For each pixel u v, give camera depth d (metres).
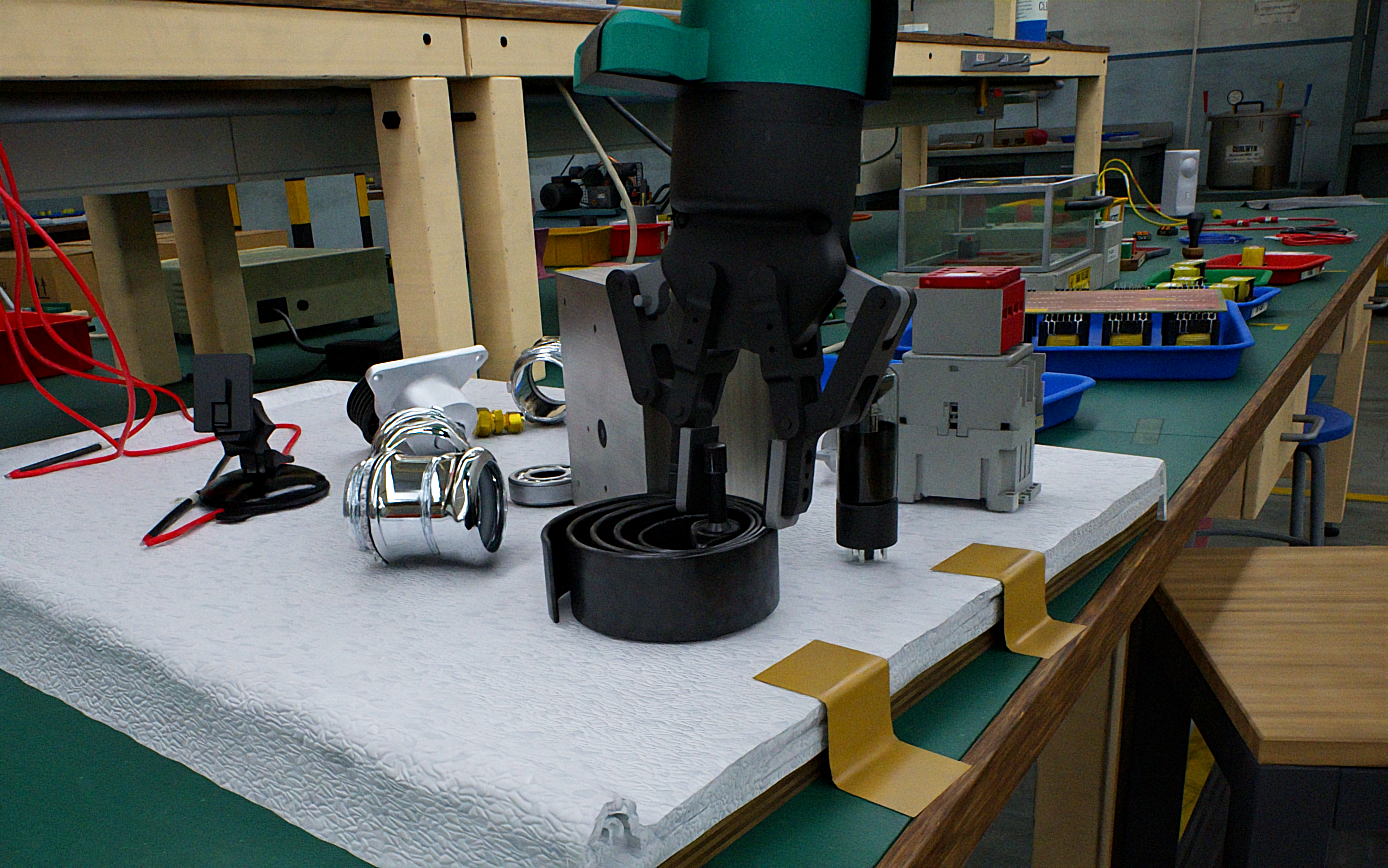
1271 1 6.249
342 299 1.794
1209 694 0.758
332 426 1.015
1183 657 0.818
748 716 0.471
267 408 1.108
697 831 0.434
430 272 1.178
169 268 1.736
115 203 1.371
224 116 1.101
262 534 0.739
